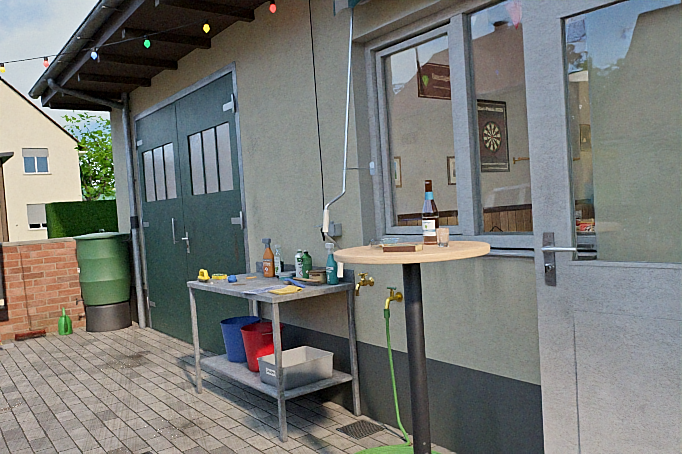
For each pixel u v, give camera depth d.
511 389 2.486
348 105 3.017
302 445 2.993
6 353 5.632
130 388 4.200
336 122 3.355
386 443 2.946
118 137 6.886
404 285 1.954
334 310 3.519
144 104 6.041
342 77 3.277
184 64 5.101
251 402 3.722
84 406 3.855
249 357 3.579
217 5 3.858
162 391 4.075
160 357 5.082
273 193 4.008
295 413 3.464
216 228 4.811
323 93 3.437
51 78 5.903
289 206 3.849
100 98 6.199
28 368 4.986
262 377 3.344
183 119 5.208
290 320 3.954
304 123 3.627
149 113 5.928
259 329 3.777
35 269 6.498
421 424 1.954
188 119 5.115
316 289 3.167
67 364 5.040
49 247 6.589
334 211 3.439
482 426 2.635
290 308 3.941
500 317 2.505
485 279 2.556
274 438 3.104
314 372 3.277
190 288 3.925
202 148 4.943
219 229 4.765
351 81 3.213
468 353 2.670
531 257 2.353
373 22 3.026
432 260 1.695
